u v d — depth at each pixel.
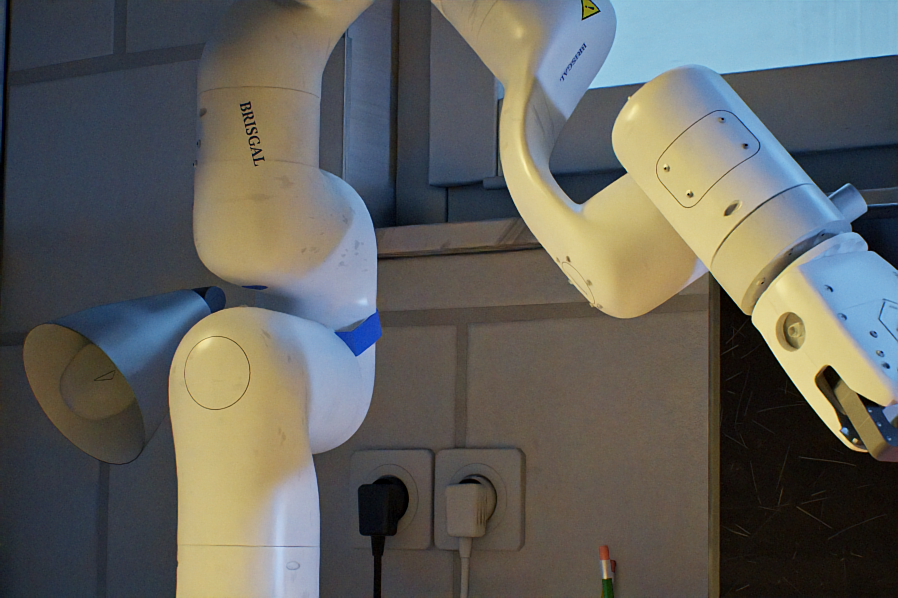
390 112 1.988
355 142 1.941
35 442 2.088
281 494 1.482
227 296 1.981
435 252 1.851
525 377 1.806
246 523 1.474
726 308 1.494
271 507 1.478
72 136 2.101
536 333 1.804
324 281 1.575
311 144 1.530
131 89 2.066
